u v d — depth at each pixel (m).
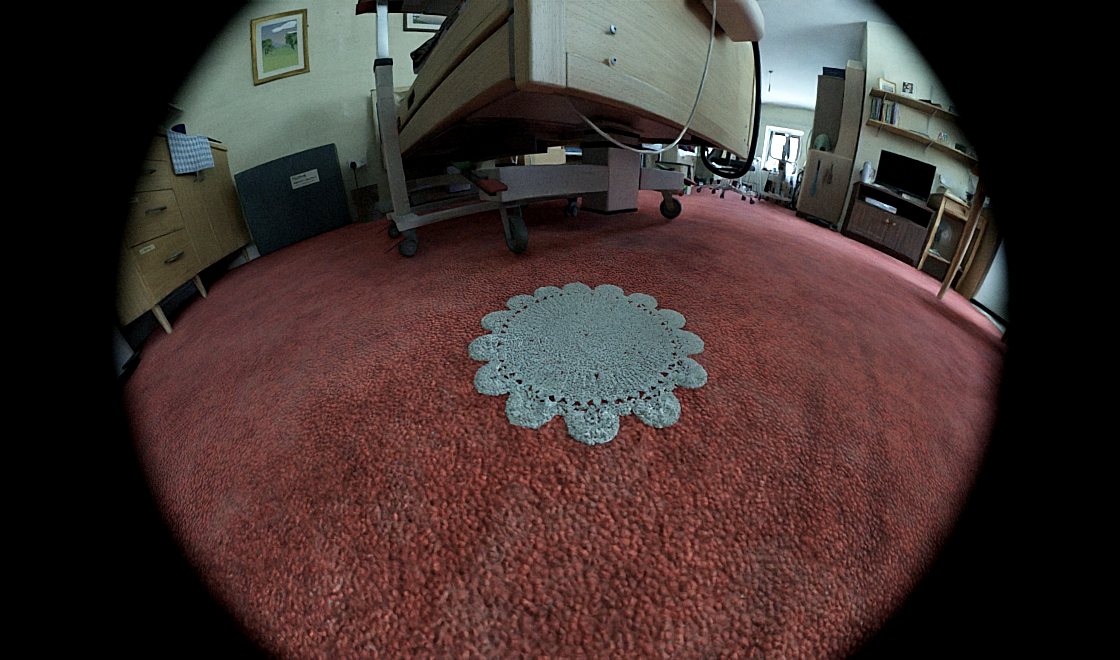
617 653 0.078
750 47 0.462
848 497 0.124
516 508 0.166
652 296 0.438
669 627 0.088
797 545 0.110
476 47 0.283
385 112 0.525
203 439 0.139
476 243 0.722
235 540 0.078
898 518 0.083
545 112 0.541
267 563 0.079
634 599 0.107
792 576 0.092
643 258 0.598
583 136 1.211
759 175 4.456
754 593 0.092
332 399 0.239
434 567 0.121
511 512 0.163
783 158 2.793
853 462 0.149
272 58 0.584
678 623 0.089
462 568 0.124
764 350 0.308
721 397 0.248
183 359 0.249
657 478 0.183
